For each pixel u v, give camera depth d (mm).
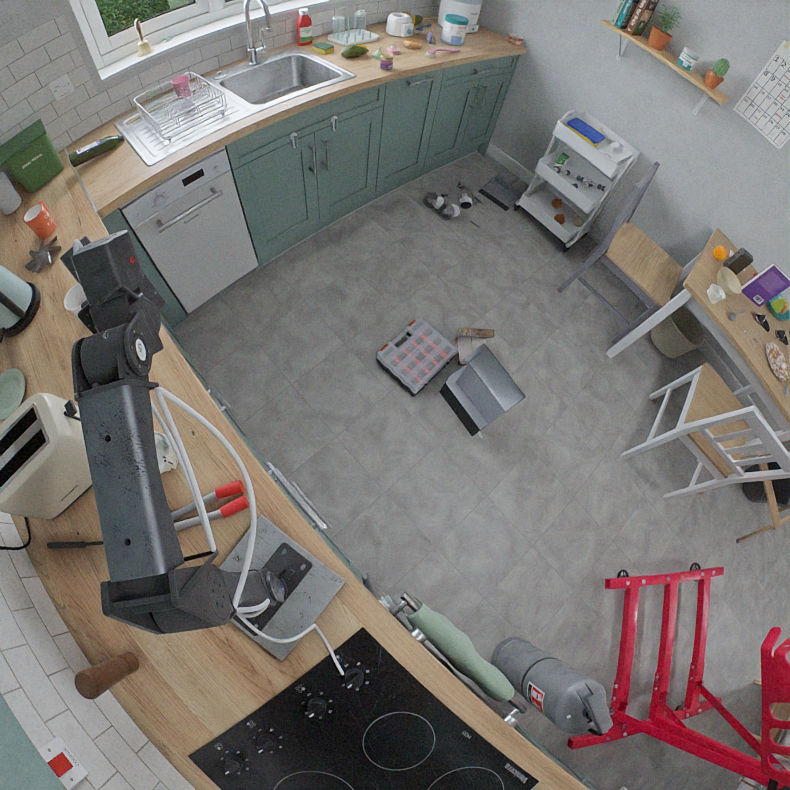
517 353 1951
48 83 811
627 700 1276
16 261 873
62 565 634
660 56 1070
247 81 1332
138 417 294
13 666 387
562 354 1980
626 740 1302
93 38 873
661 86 1292
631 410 1914
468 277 2082
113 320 331
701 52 1011
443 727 610
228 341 1823
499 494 1701
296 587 678
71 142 1075
